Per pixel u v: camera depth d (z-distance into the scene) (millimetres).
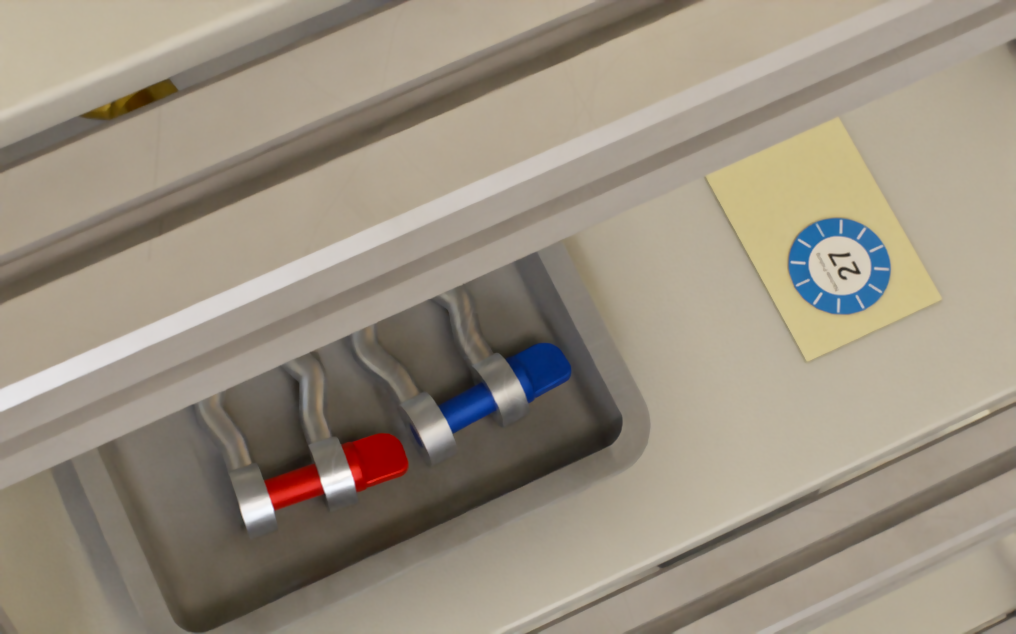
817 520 971
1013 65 1027
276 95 432
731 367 979
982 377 980
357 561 944
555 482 930
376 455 944
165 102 432
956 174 1009
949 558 993
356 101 432
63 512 952
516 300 983
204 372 441
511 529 954
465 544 923
